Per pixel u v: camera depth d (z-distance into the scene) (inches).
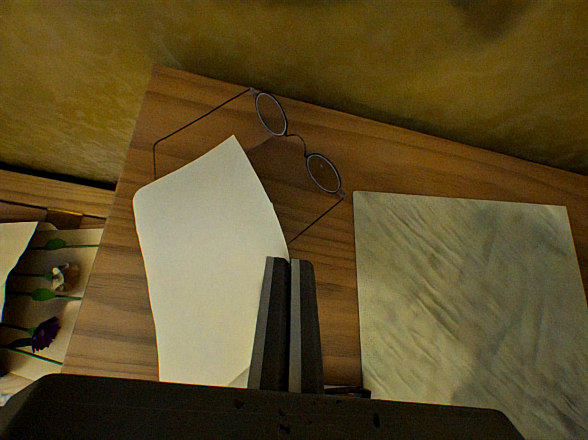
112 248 8.66
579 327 11.36
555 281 11.60
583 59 8.95
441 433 2.28
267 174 10.15
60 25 10.29
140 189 8.60
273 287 4.07
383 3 8.16
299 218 10.04
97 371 7.93
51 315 21.30
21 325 20.81
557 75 9.59
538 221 12.08
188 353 6.52
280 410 2.27
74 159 21.38
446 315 10.33
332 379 9.12
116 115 15.20
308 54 10.09
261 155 10.26
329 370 9.16
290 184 10.25
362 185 10.82
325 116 11.14
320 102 12.28
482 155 12.29
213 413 2.20
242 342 6.14
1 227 19.64
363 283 9.96
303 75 11.00
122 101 14.00
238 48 10.23
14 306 20.98
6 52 11.90
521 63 9.35
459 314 10.44
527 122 11.80
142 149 9.46
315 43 9.64
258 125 10.49
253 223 5.77
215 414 2.20
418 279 10.41
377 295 9.97
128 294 8.48
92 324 8.14
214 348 6.33
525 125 11.98
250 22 9.23
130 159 9.32
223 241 6.30
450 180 11.68
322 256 9.92
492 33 8.56
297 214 10.06
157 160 9.48
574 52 8.78
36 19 10.18
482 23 8.32
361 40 9.32
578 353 11.10
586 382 10.90
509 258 11.39
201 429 2.11
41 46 11.34
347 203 10.54
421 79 10.47
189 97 10.18
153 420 2.12
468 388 9.91
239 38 9.84
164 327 6.97
